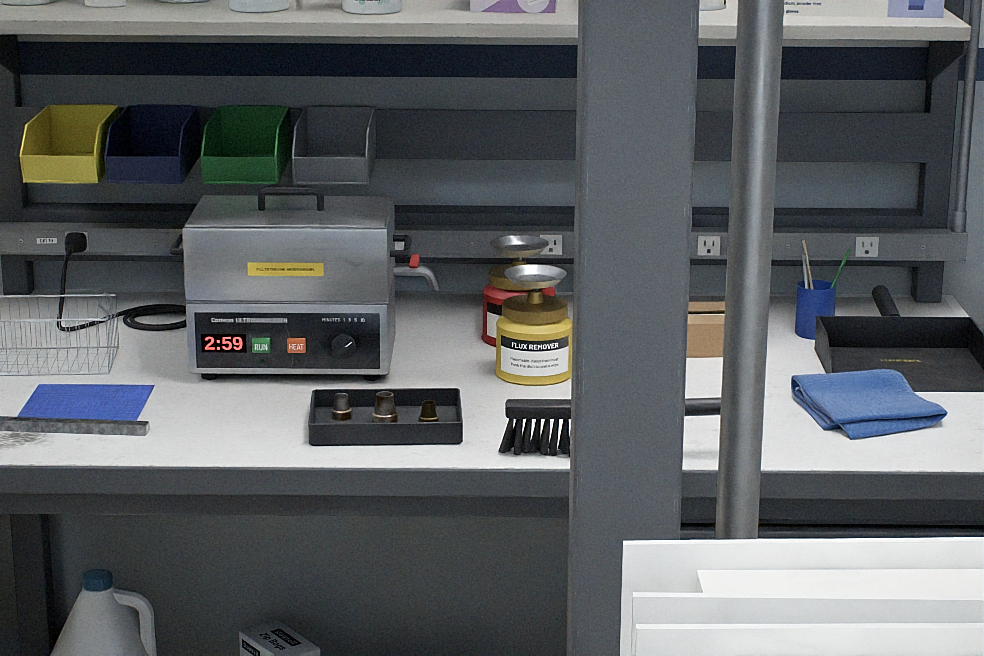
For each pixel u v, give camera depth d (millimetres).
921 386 2649
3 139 2957
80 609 3004
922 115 2916
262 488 2372
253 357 2639
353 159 2745
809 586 576
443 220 2982
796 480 2366
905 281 3071
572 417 737
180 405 2567
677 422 716
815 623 552
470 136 2928
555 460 2388
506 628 3253
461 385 2649
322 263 2600
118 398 2585
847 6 2744
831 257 2963
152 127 2922
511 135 2928
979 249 3055
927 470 2365
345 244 2593
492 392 2623
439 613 3245
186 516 3195
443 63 2970
